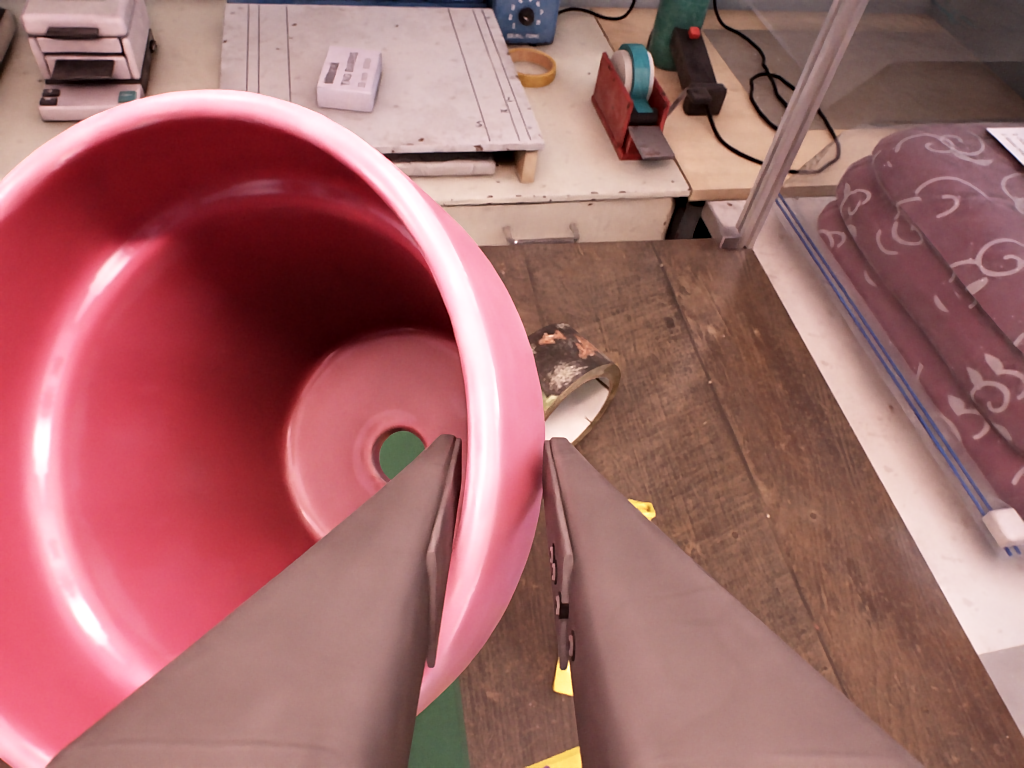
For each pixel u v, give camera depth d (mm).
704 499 606
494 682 496
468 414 127
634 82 1071
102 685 171
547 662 508
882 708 515
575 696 86
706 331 729
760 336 733
